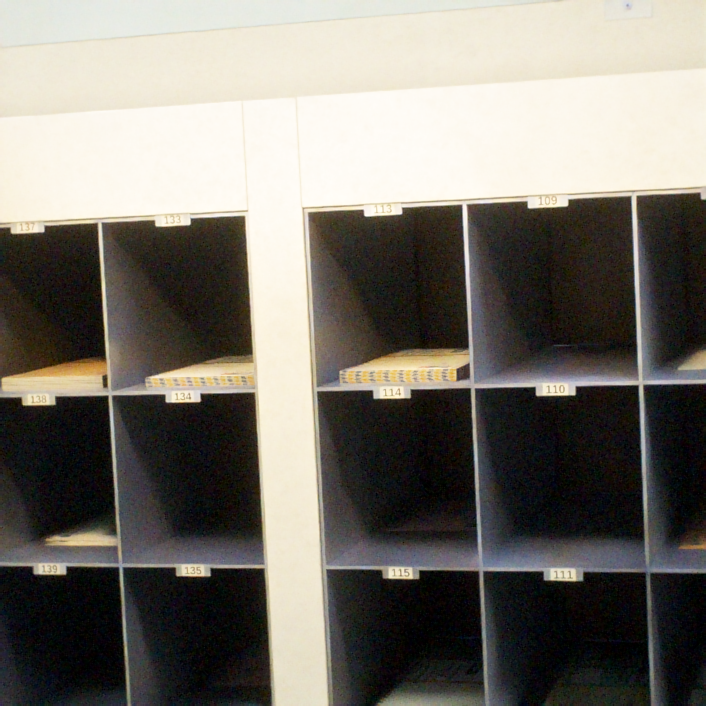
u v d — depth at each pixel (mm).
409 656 1860
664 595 1603
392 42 1807
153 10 1297
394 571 1567
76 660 1878
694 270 1850
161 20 1294
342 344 1654
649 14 1453
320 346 1588
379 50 1812
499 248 1652
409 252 1905
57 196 1624
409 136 1524
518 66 1773
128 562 1648
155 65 1884
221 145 1574
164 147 1590
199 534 1775
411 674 1765
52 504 1833
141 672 1680
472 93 1505
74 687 1829
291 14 1265
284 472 1585
